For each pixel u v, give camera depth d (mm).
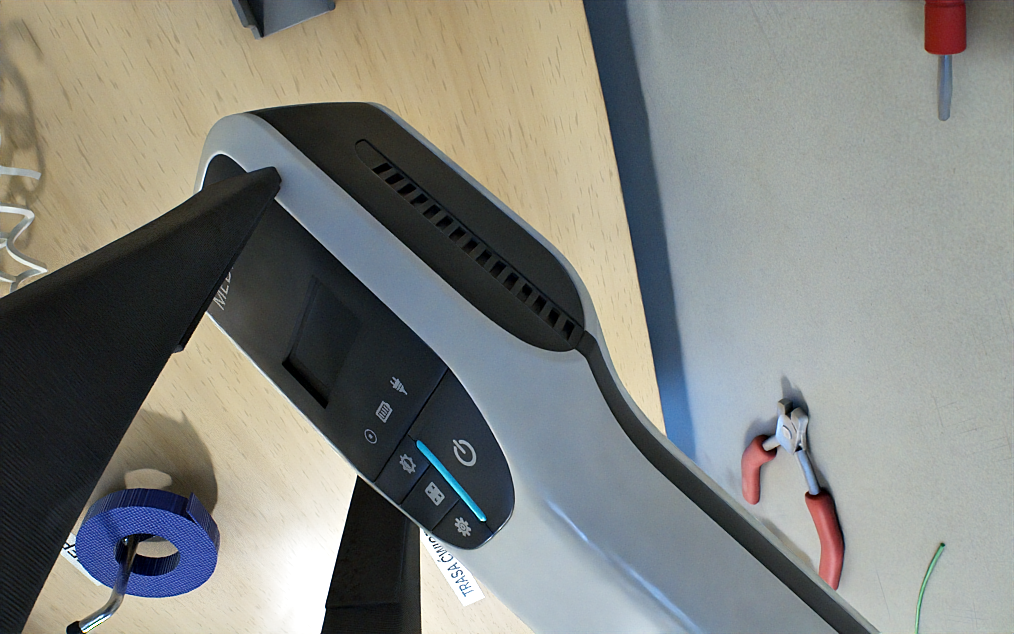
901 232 163
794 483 295
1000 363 144
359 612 123
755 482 332
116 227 207
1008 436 148
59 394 51
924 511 198
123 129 192
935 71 129
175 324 71
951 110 129
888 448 208
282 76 200
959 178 136
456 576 357
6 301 56
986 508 165
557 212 256
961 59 120
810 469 265
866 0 139
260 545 302
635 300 292
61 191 195
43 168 190
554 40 220
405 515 140
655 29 246
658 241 341
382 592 125
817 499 262
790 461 291
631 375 316
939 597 204
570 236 264
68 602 285
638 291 290
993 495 161
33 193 193
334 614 125
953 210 142
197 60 189
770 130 204
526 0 210
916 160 147
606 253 274
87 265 64
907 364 182
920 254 159
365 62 206
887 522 225
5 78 172
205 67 191
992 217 130
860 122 161
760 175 221
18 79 174
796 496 299
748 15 187
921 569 211
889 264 173
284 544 306
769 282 246
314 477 289
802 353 243
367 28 200
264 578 314
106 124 190
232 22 187
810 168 192
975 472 166
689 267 316
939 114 128
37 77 176
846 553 267
